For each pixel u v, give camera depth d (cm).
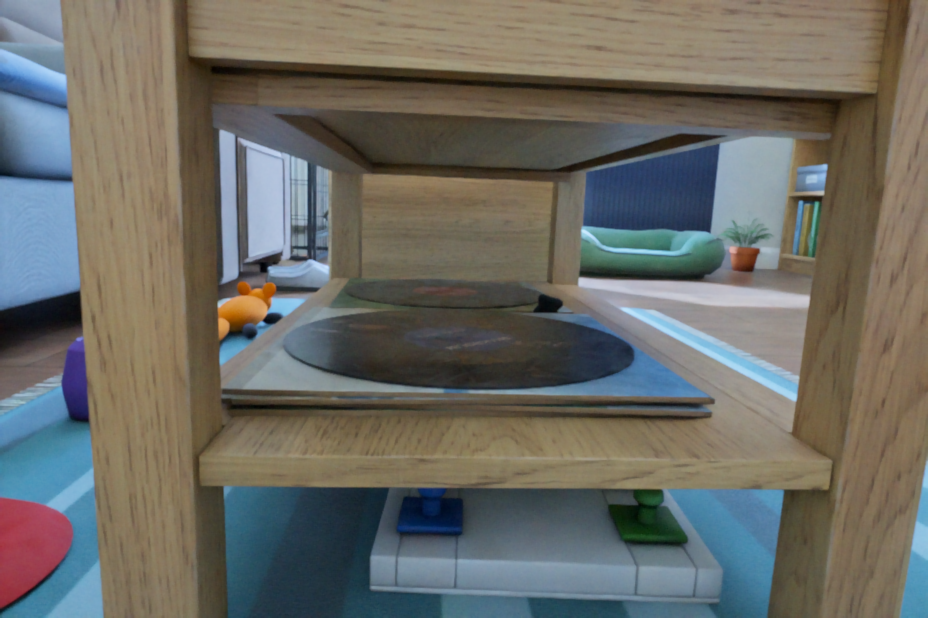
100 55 28.0
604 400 39.9
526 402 39.8
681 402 41.1
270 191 207.0
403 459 32.9
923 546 52.8
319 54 30.0
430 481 33.2
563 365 46.2
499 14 30.2
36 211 101.2
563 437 36.5
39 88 99.5
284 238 228.4
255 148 185.7
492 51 30.5
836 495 34.4
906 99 30.7
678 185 324.5
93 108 28.3
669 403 41.0
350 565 46.9
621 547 45.6
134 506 31.7
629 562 43.7
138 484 31.5
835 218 35.1
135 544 32.1
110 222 29.2
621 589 43.5
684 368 54.1
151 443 31.2
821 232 36.3
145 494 31.7
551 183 122.3
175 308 30.1
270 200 207.3
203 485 32.4
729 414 41.9
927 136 31.1
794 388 100.8
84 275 29.6
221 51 29.7
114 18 27.8
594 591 43.6
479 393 39.3
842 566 35.0
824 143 332.8
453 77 32.0
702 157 322.6
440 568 43.3
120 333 30.2
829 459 34.7
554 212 111.9
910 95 30.7
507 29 30.3
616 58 30.9
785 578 38.9
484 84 35.6
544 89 35.9
